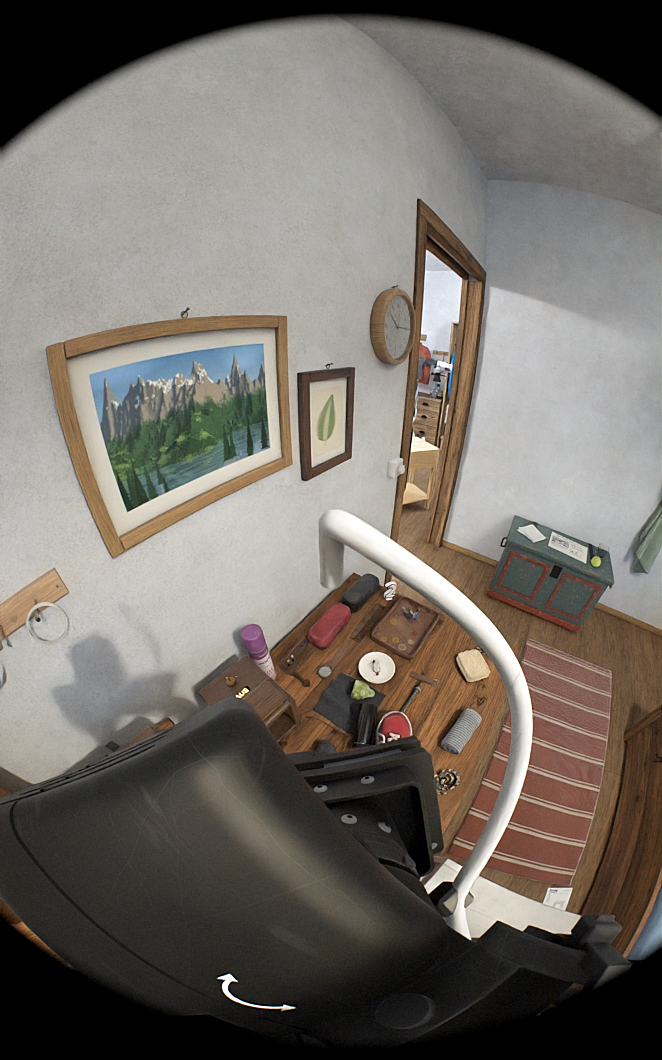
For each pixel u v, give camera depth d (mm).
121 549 389
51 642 283
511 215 1019
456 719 681
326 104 208
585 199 677
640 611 1664
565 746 1107
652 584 1538
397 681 783
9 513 233
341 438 801
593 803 796
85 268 191
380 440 1007
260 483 627
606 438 1422
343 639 901
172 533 483
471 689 752
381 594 1061
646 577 1557
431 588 71
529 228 1017
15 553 250
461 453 2065
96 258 194
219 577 616
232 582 656
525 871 617
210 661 669
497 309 1442
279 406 573
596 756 1006
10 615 242
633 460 1358
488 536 2265
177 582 524
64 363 226
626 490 1463
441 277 3474
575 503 1732
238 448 535
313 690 755
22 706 262
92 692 396
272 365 519
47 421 247
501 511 2106
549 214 885
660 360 975
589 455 1540
